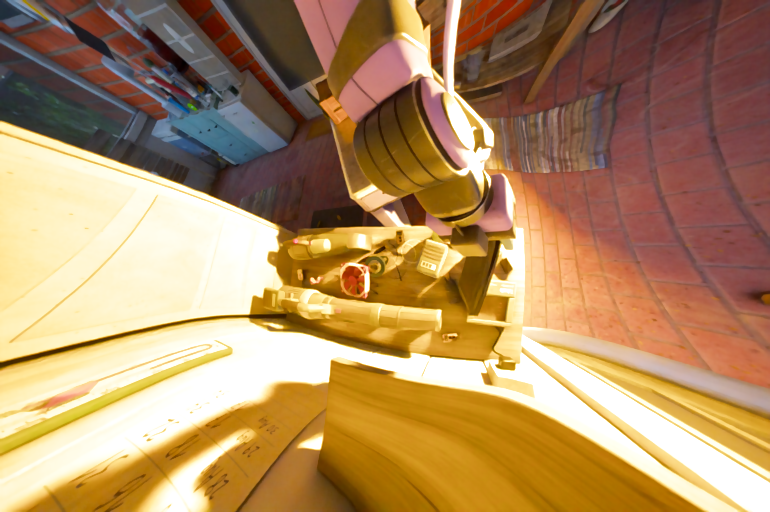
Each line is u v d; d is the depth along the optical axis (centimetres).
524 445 12.9
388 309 60.3
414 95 9.3
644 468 12.0
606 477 12.0
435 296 65.4
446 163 10.8
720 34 122.4
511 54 139.6
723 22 123.6
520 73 133.2
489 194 16.0
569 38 119.5
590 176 118.4
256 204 252.9
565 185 122.0
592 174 118.3
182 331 47.4
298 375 35.1
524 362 51.5
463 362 53.5
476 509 13.3
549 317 107.6
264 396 26.0
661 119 117.1
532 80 151.3
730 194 102.6
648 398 72.8
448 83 56.4
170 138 279.3
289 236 93.5
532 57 132.3
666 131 115.1
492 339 54.9
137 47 214.3
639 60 129.8
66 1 206.1
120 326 43.9
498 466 13.2
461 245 18.9
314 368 40.4
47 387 33.5
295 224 209.3
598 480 12.1
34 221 38.7
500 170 143.6
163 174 288.3
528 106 146.6
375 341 68.7
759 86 112.0
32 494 20.8
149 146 288.0
